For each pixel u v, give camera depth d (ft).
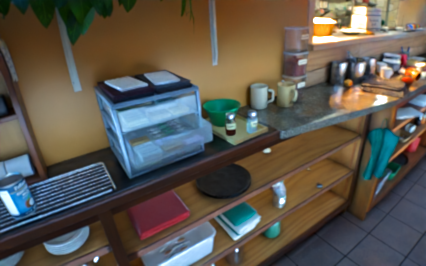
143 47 3.258
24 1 1.669
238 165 4.428
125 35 3.087
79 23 1.898
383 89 4.859
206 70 3.893
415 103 6.502
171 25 3.360
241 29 3.993
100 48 2.981
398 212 6.302
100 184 2.687
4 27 2.366
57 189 2.548
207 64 3.867
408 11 7.844
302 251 5.582
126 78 2.965
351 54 5.904
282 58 4.718
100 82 2.962
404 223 5.944
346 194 6.239
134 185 2.640
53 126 2.977
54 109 2.921
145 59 3.325
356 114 4.112
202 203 3.780
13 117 2.371
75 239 2.703
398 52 7.412
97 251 2.742
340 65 5.256
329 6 19.292
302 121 3.836
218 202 3.779
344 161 6.019
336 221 6.286
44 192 2.591
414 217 6.060
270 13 4.201
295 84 4.296
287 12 4.398
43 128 2.916
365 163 5.722
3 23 2.354
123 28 3.045
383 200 6.786
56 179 2.804
